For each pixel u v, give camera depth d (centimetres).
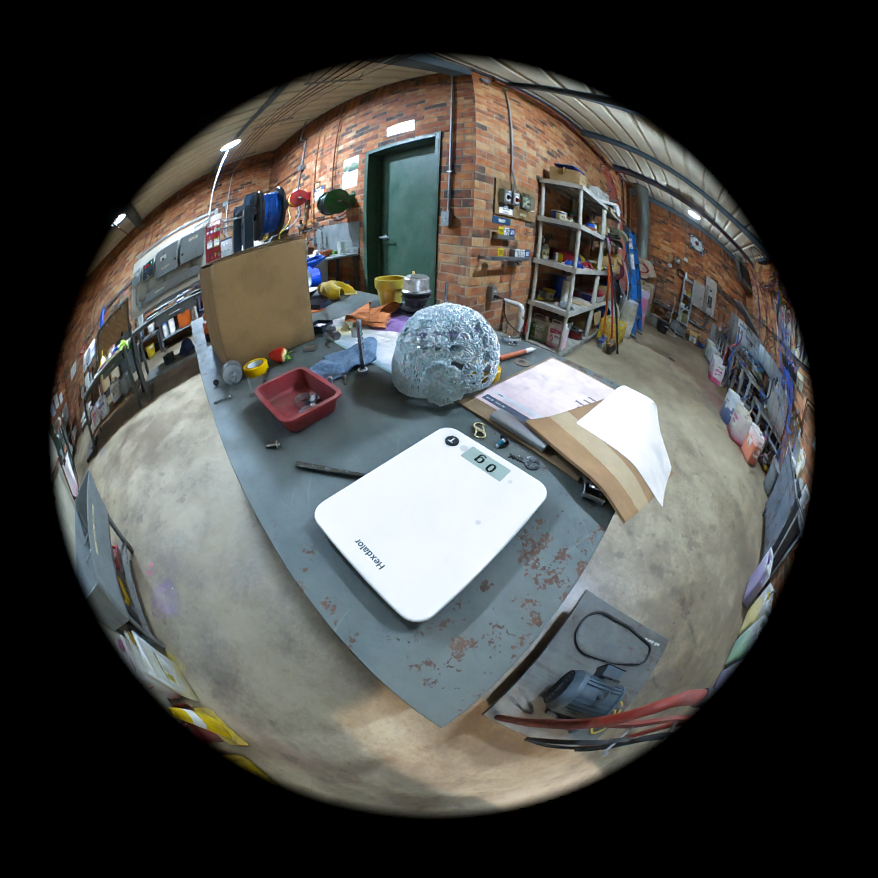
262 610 90.7
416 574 25.4
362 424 44.5
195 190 183.7
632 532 123.1
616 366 273.8
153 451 152.3
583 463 36.4
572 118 113.9
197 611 79.8
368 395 50.6
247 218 71.8
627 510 31.2
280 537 29.0
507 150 137.1
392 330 74.4
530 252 226.3
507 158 143.1
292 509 32.1
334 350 65.1
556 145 158.9
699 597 82.2
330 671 76.4
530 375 57.4
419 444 38.8
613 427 44.7
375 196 214.4
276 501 32.7
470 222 164.7
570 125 129.9
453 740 55.6
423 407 48.3
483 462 36.6
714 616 64.8
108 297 129.7
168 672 26.5
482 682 18.5
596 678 52.3
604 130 99.3
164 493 126.1
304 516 31.5
